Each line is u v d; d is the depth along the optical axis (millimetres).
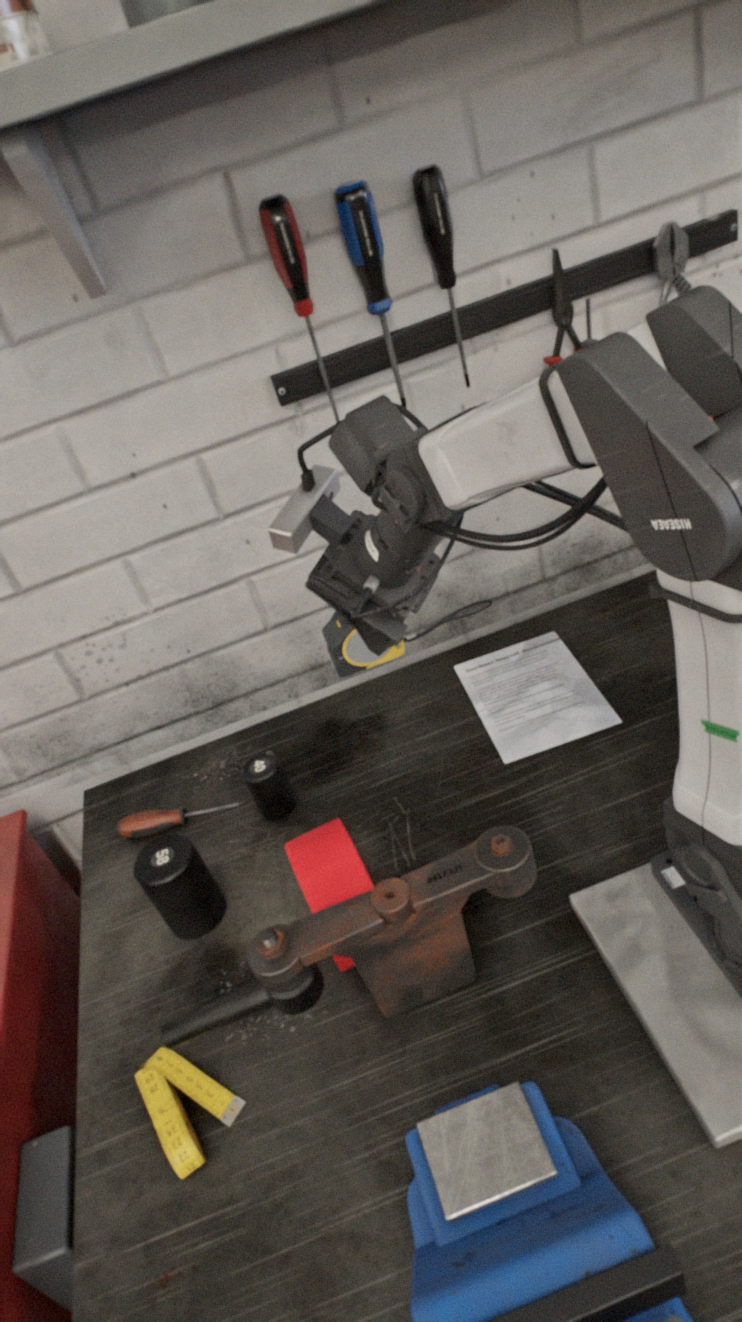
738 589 406
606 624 987
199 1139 638
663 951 642
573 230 831
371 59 713
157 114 696
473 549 1000
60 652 934
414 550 698
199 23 497
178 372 808
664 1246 370
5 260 723
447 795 844
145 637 951
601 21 741
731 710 472
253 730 1007
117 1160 642
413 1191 557
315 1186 591
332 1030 679
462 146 766
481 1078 618
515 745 872
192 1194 608
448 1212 450
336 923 605
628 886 693
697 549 397
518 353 884
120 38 492
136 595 921
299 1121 629
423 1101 616
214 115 706
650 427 381
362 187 736
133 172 713
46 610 904
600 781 806
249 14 501
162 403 820
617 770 811
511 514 987
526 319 867
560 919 703
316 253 783
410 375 868
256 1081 662
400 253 802
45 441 811
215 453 859
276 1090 652
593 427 411
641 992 622
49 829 1061
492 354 878
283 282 771
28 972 852
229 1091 662
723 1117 544
